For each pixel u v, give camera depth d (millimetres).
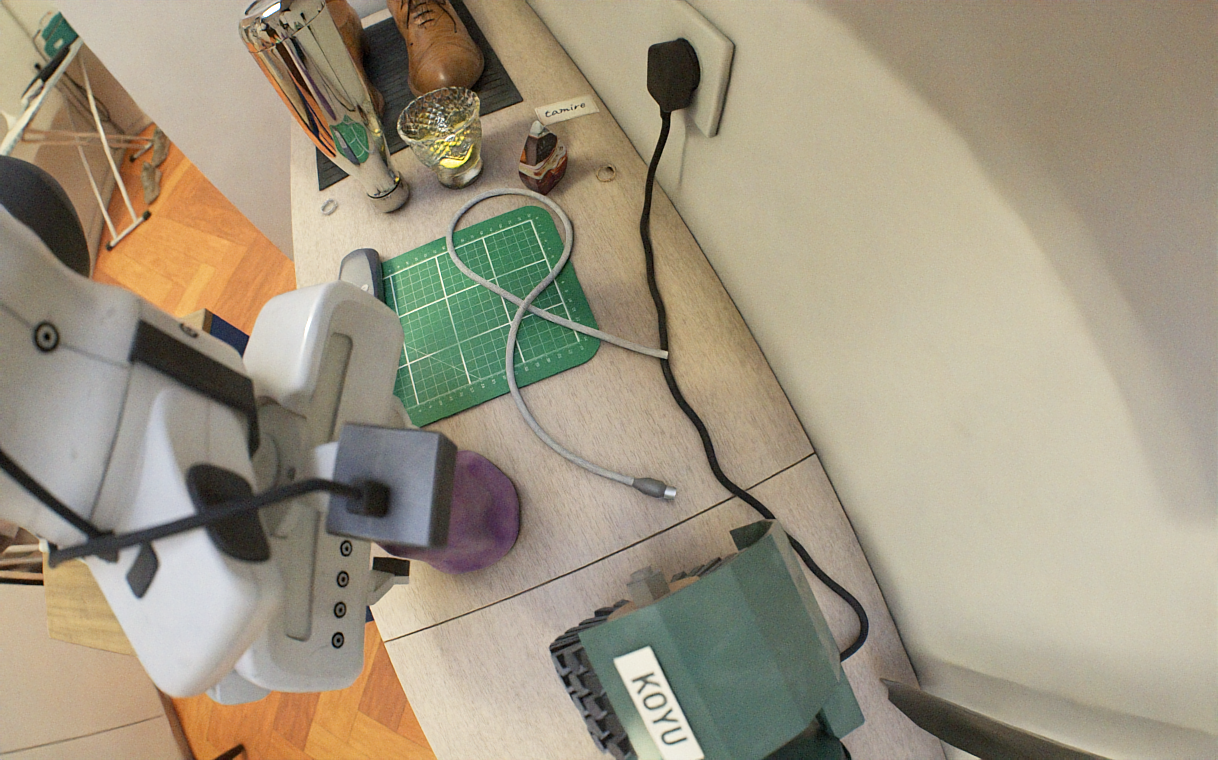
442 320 405
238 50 519
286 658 145
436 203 450
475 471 333
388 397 233
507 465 370
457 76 467
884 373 250
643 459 372
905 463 259
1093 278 107
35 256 58
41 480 59
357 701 1027
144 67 420
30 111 742
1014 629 189
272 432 169
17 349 51
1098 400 118
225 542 89
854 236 227
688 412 377
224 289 1431
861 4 143
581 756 298
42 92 785
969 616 229
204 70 507
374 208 451
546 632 330
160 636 79
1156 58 53
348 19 462
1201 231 62
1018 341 150
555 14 499
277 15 205
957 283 172
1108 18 60
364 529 143
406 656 320
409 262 425
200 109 562
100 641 279
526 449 374
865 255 226
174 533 77
